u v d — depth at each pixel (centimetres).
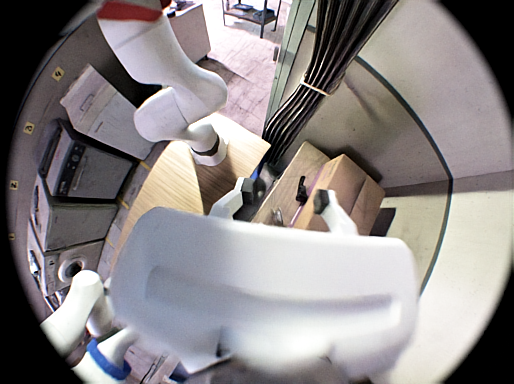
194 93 23.9
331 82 31.7
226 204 9.8
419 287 23.4
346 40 19.2
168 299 5.3
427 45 9.7
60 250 53.0
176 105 24.9
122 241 53.5
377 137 40.9
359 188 44.1
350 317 5.2
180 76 19.6
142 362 101.0
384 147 42.0
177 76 19.2
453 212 23.1
